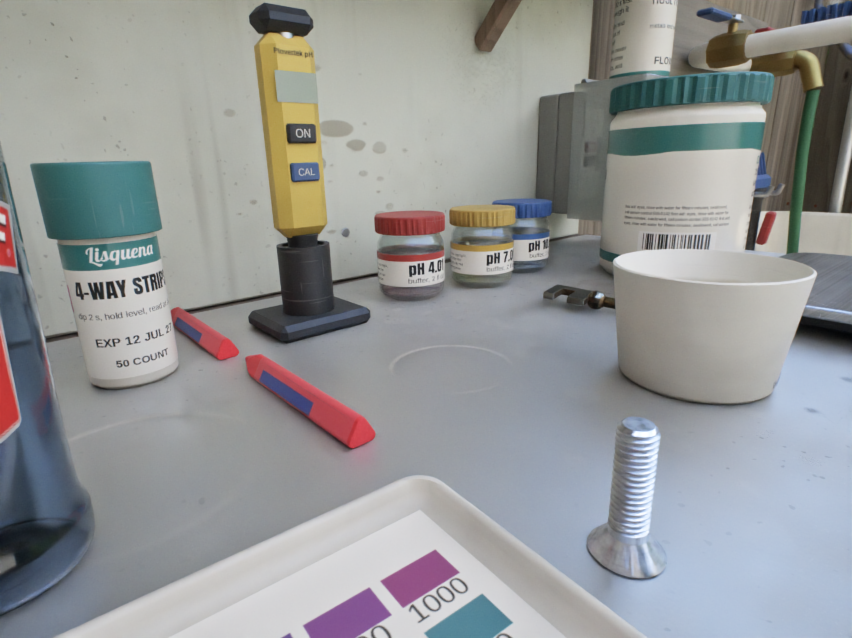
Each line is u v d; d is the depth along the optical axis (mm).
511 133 525
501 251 379
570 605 106
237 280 372
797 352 250
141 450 182
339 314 303
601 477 159
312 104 279
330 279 306
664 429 185
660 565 123
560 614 106
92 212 207
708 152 350
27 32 273
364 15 394
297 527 125
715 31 779
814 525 136
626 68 563
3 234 108
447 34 448
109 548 136
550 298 330
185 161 334
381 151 429
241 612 110
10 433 111
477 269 381
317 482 160
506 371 239
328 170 401
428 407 206
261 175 368
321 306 302
